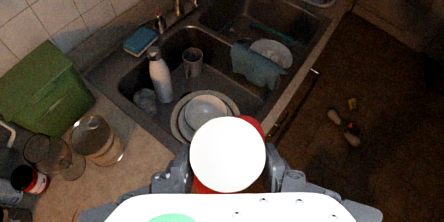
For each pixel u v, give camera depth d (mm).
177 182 124
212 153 143
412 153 1520
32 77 444
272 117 620
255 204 81
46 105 468
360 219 85
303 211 74
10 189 444
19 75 447
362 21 2305
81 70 675
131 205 83
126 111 612
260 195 88
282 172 122
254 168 138
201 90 840
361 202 1345
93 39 646
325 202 79
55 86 439
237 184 137
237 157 141
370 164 1477
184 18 809
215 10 895
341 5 915
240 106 837
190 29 801
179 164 129
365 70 1923
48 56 475
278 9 948
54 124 522
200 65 849
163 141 572
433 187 1377
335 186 1401
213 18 921
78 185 510
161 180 118
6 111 400
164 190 106
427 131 1622
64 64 463
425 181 1404
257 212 75
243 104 841
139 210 79
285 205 79
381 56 2035
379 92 1803
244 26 1057
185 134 751
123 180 523
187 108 750
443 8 1620
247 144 143
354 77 1872
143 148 565
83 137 467
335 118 1595
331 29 822
